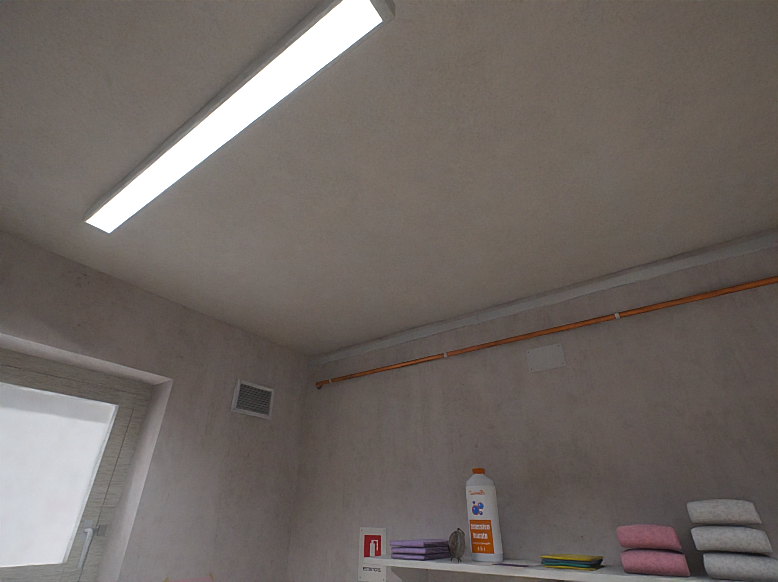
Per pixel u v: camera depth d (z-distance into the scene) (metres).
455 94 0.952
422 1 0.781
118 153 1.113
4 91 0.952
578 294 1.662
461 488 1.631
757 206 1.283
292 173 1.173
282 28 0.826
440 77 0.915
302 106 0.982
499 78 0.916
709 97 0.954
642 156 1.110
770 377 1.225
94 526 1.529
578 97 0.956
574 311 1.660
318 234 1.424
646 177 1.178
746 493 1.153
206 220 1.361
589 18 0.806
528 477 1.503
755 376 1.247
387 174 1.174
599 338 1.559
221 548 1.733
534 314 1.757
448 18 0.807
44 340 1.432
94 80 0.927
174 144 1.025
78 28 0.828
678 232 1.401
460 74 0.909
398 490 1.789
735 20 0.807
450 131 1.042
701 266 1.457
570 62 0.883
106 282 1.656
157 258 1.563
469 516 1.419
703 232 1.400
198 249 1.509
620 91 0.942
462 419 1.751
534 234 1.416
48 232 1.424
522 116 1.002
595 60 0.879
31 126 1.038
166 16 0.808
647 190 1.224
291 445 2.198
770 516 1.108
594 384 1.503
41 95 0.961
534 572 1.139
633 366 1.452
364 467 1.943
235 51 0.867
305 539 1.971
